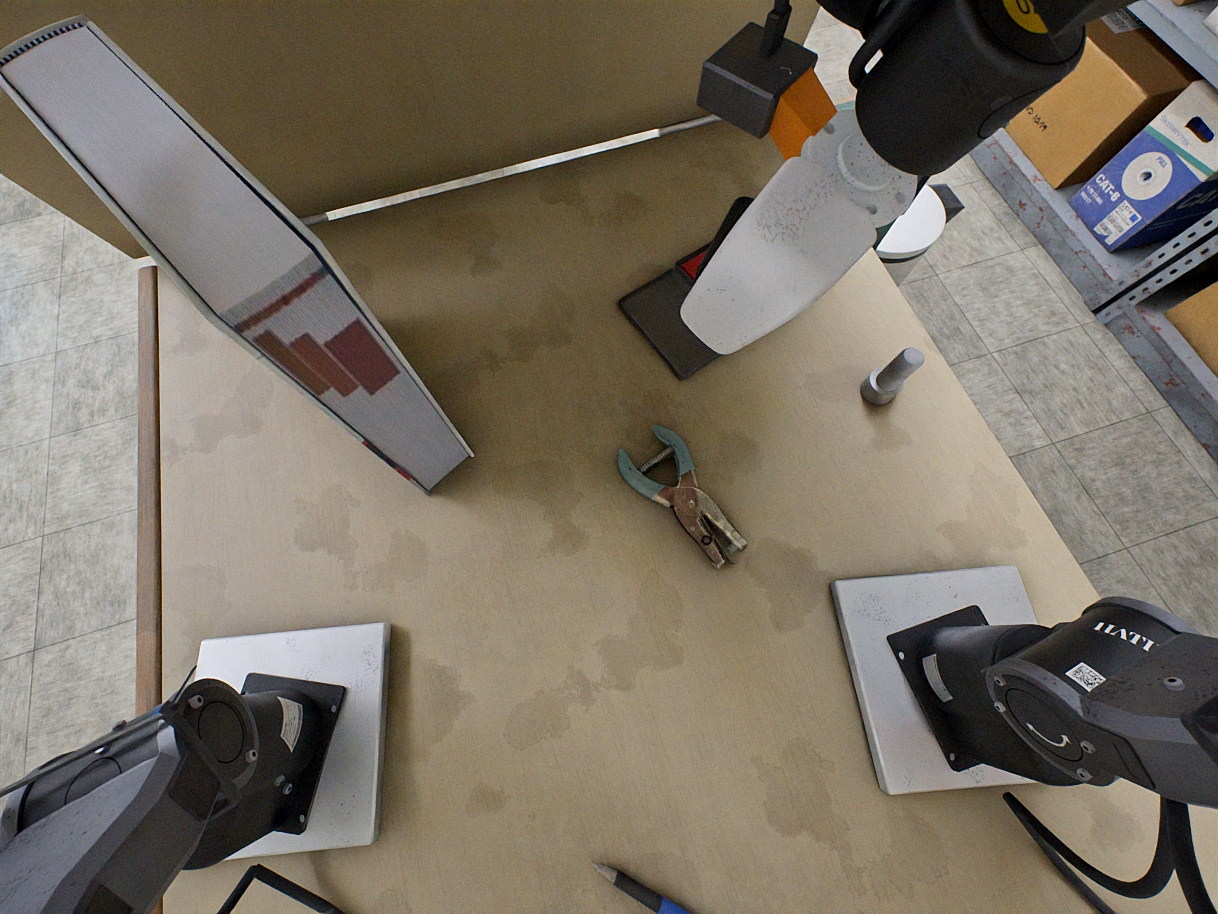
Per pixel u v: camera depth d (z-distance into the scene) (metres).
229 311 0.222
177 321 0.552
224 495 0.481
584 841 0.379
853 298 0.541
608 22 0.480
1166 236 1.563
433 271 0.567
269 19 0.395
